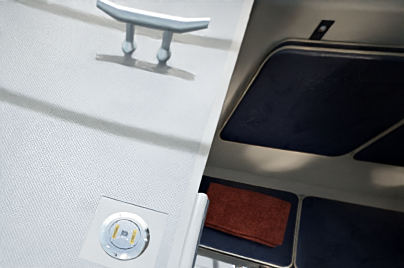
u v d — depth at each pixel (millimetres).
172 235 356
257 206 836
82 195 383
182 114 434
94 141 420
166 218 367
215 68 466
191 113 434
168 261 343
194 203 379
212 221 821
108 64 478
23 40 499
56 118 437
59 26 511
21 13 522
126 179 392
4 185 391
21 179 395
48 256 348
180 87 455
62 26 511
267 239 799
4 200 381
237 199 847
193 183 388
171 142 415
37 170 401
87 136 424
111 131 426
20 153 412
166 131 423
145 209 374
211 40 489
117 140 420
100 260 345
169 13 516
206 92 449
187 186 385
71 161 406
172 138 418
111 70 473
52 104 448
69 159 408
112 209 375
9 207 377
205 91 449
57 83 464
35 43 496
